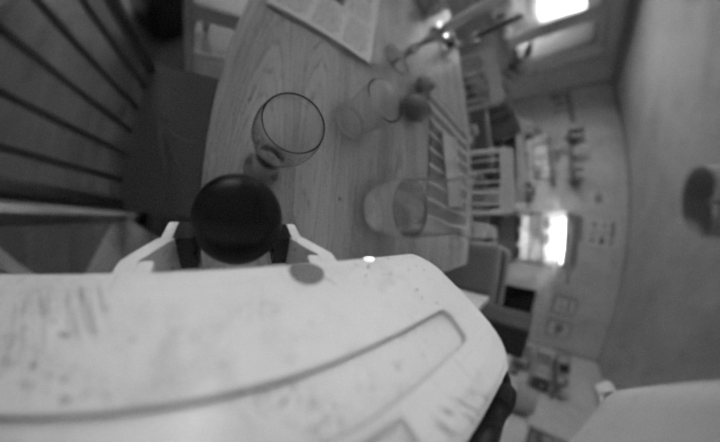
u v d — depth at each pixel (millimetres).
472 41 462
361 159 339
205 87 356
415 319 61
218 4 304
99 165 415
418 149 448
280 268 61
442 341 58
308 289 57
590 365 1591
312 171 282
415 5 432
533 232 2691
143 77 253
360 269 75
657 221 837
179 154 350
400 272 83
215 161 197
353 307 57
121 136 253
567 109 1926
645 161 965
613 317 1533
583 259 2002
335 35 268
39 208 114
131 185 287
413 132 433
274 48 214
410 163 430
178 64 535
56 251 315
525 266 2800
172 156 340
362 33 304
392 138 387
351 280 68
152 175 316
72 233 362
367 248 365
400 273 83
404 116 408
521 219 2766
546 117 2280
